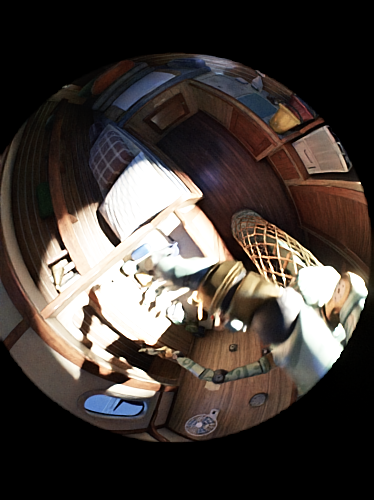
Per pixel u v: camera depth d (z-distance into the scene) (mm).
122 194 501
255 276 87
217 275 96
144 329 588
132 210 531
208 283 97
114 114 377
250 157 780
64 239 365
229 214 1158
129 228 612
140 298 706
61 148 324
